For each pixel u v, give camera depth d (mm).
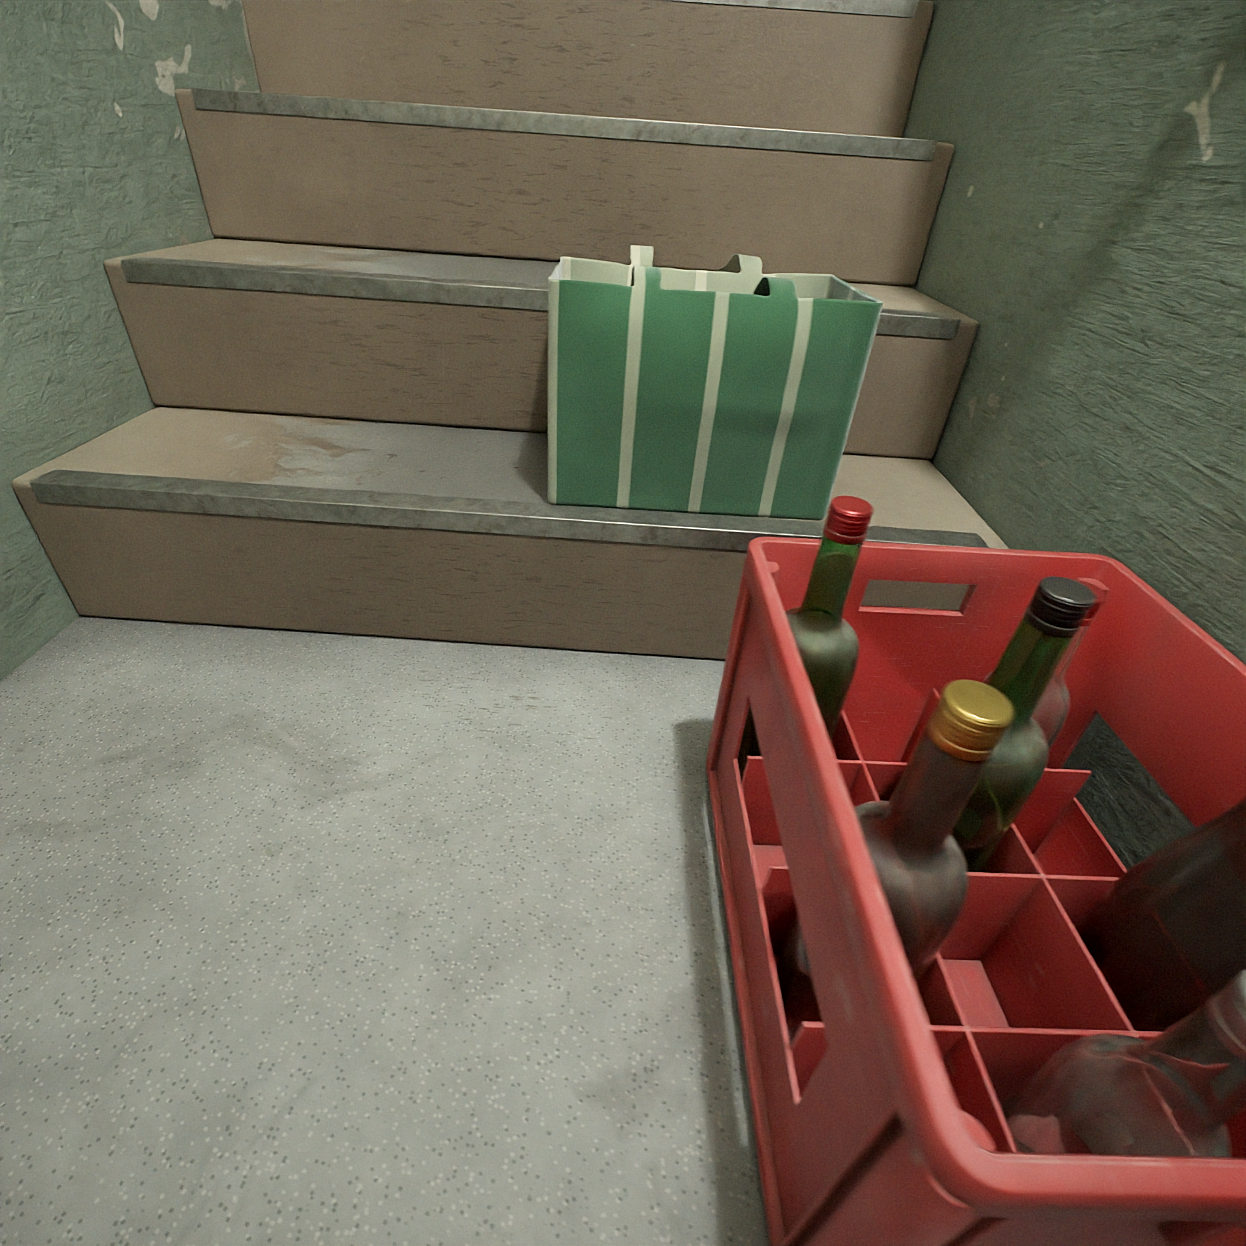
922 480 851
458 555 733
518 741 681
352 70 1079
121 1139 397
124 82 820
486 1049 448
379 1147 401
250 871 545
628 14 1026
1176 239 526
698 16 1025
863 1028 274
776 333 621
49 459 752
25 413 718
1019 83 766
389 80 1084
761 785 534
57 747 640
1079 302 637
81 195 769
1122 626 501
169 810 588
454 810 606
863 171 926
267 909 519
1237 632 448
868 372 844
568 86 1080
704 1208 386
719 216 964
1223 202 486
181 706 694
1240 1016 244
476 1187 388
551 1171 396
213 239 999
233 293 817
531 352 845
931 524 745
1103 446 589
